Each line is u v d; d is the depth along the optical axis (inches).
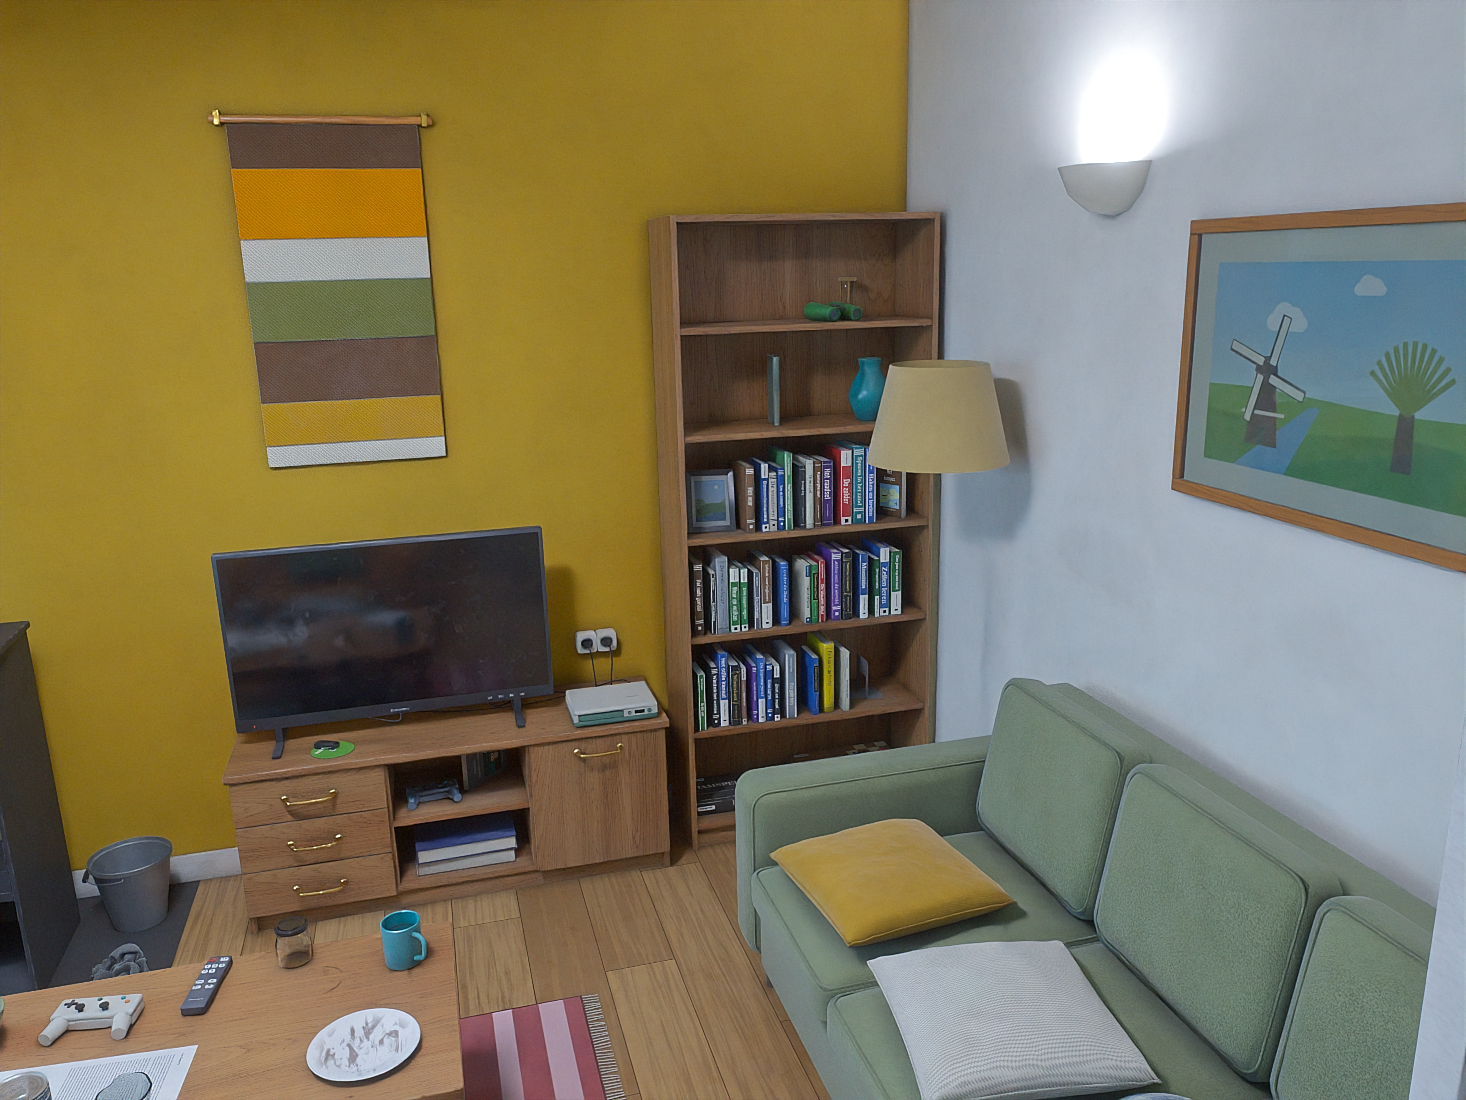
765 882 104.56
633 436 140.88
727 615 137.89
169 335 124.18
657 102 132.42
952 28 127.82
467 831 135.44
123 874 124.35
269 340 126.09
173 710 133.51
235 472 129.28
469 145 127.97
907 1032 78.37
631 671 148.08
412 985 89.46
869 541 144.68
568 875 136.49
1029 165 114.89
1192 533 95.54
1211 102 88.68
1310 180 79.79
